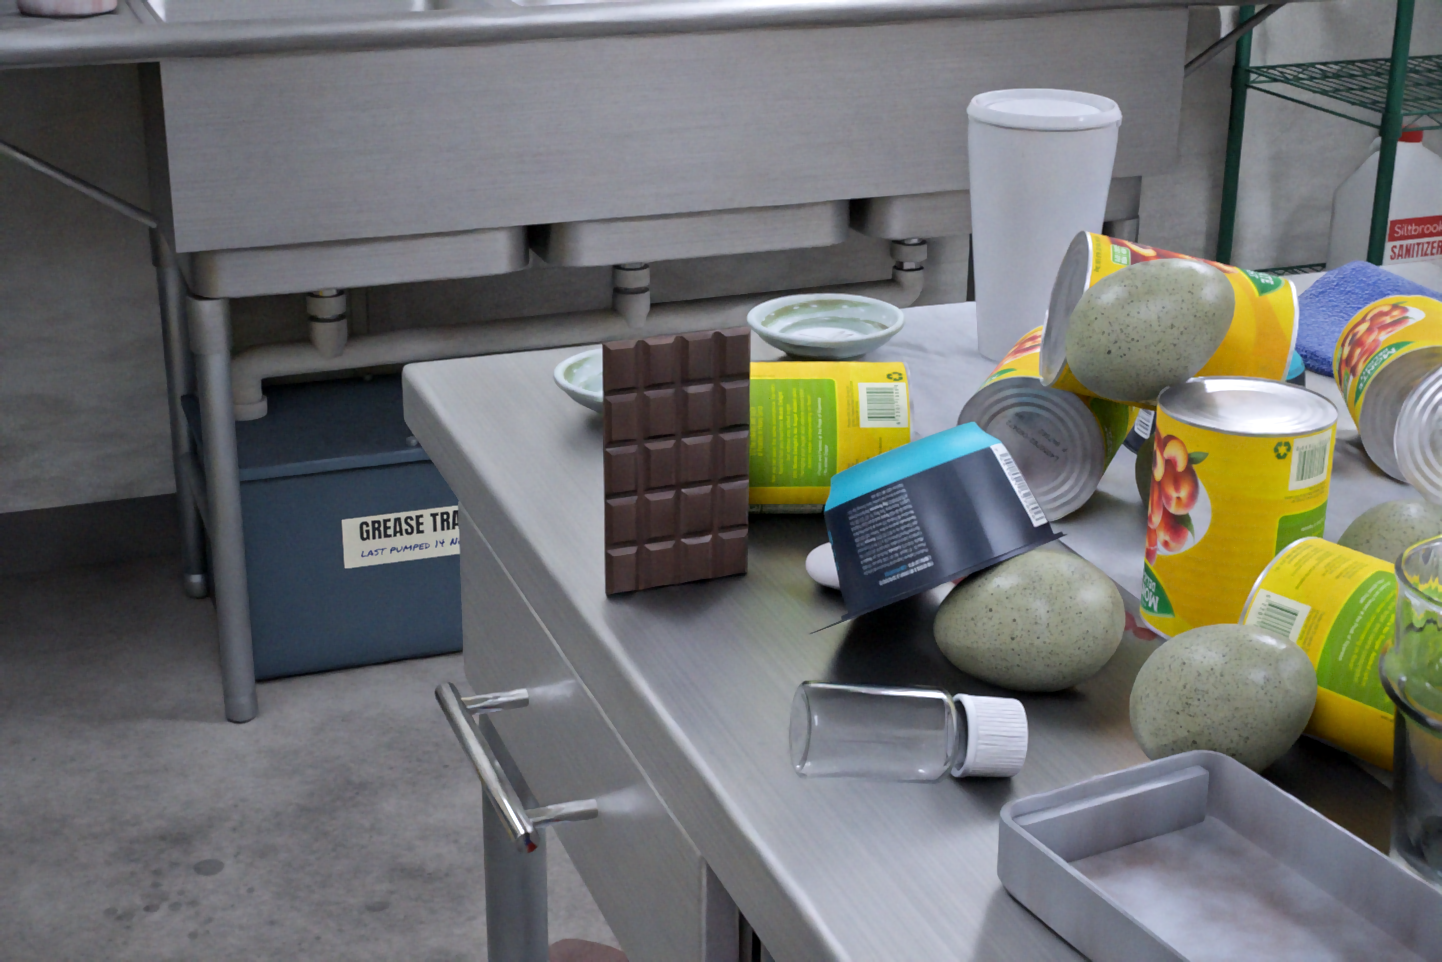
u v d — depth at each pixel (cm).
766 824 78.8
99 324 314.6
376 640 292.4
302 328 325.5
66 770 266.4
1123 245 100.2
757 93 268.1
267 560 282.9
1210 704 78.1
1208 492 90.2
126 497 325.0
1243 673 77.8
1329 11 369.8
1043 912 72.1
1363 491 110.5
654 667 90.9
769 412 102.9
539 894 138.4
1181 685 79.0
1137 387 94.0
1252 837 76.8
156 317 317.2
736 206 272.4
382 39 247.0
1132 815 76.4
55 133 303.2
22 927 233.6
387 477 284.8
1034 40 279.0
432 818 256.3
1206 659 78.7
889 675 90.4
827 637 93.8
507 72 256.0
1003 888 74.8
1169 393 93.5
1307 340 133.0
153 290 315.7
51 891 240.5
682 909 88.3
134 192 309.8
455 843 251.0
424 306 331.1
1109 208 294.3
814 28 267.8
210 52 241.2
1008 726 80.7
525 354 131.3
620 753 94.5
